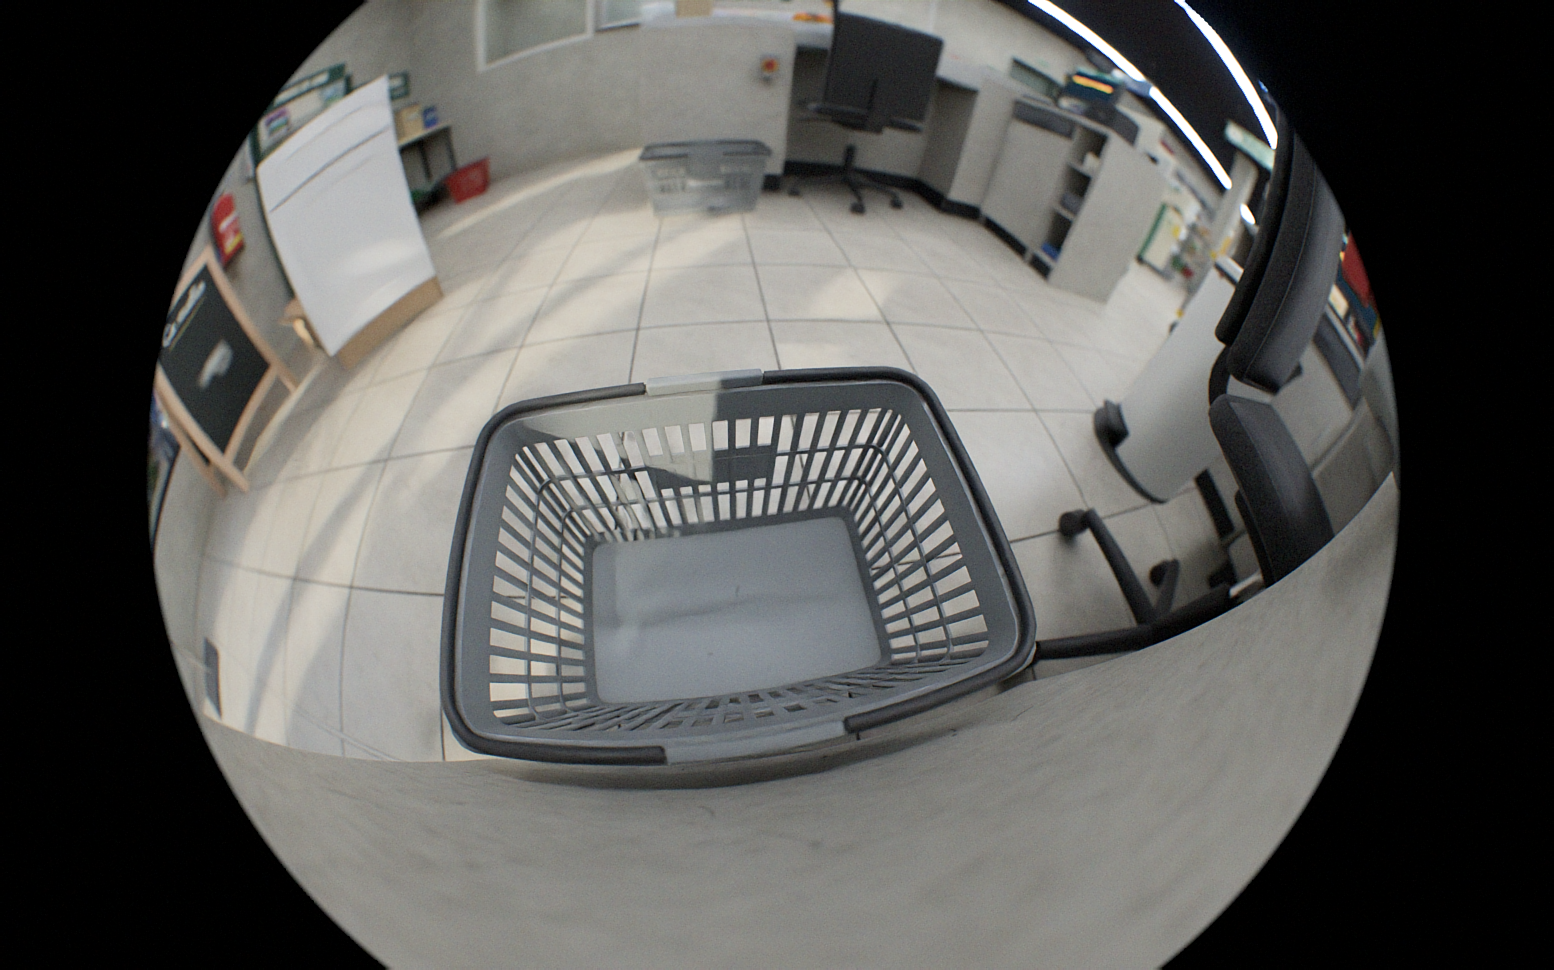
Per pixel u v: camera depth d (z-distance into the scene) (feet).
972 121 3.671
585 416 1.180
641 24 2.199
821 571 1.772
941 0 5.920
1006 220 4.521
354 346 2.319
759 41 2.706
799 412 1.360
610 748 0.635
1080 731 0.399
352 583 1.367
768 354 2.594
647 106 3.310
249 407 1.341
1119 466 2.328
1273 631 0.170
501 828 0.289
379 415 2.081
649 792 0.641
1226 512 1.988
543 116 5.751
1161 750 0.186
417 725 1.078
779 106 3.600
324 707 0.865
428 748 1.031
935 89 3.946
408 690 1.163
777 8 4.729
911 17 7.090
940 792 0.404
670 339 2.623
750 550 1.804
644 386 1.178
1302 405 0.872
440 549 1.616
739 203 4.375
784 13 4.880
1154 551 1.949
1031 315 3.496
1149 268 8.923
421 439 1.994
